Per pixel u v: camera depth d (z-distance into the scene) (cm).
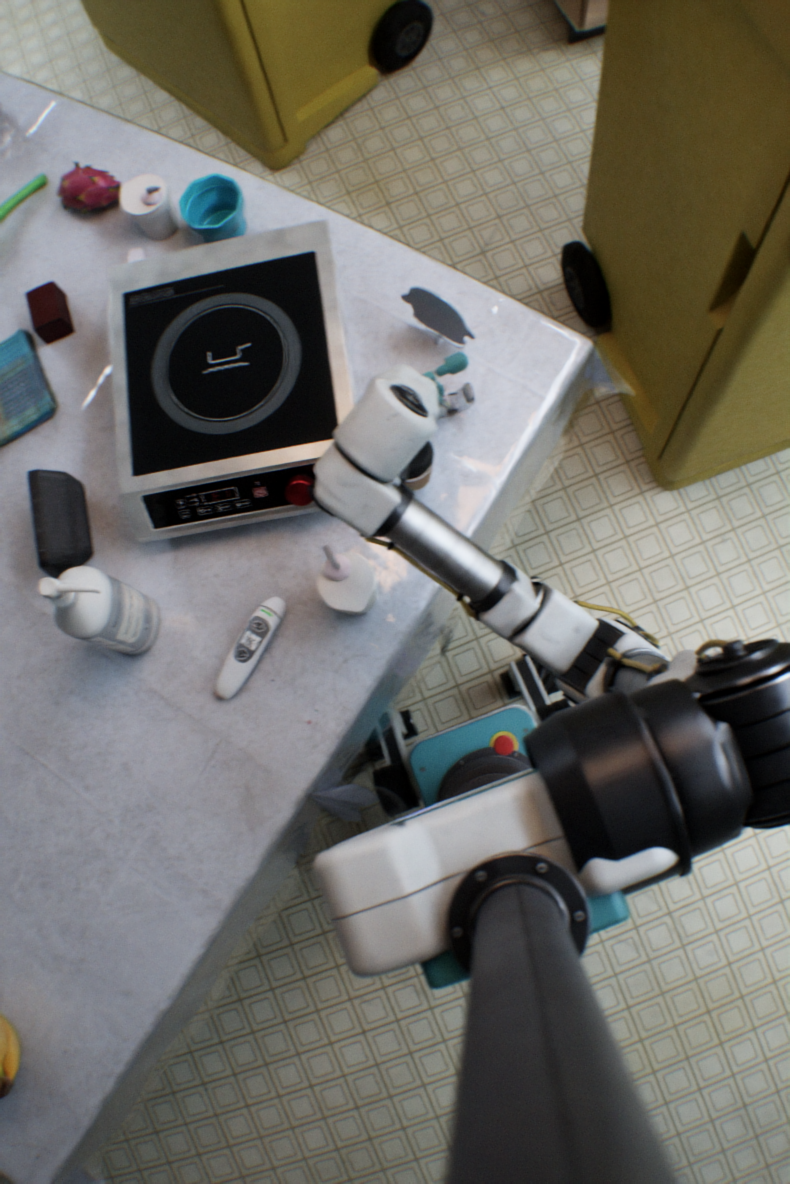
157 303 123.3
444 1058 179.9
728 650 58.4
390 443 85.2
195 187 130.3
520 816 56.6
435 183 214.9
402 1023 182.4
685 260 134.3
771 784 53.8
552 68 216.8
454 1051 179.9
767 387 144.3
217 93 203.5
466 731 151.8
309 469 117.3
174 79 217.5
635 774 53.3
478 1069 21.8
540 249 208.0
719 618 188.0
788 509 189.8
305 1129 180.9
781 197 96.4
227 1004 187.9
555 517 196.6
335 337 118.7
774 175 94.6
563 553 195.0
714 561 190.2
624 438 197.5
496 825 56.7
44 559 121.4
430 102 219.5
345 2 191.3
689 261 132.9
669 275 147.9
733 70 95.0
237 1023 186.9
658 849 53.3
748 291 114.1
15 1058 112.5
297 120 209.0
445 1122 177.4
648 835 53.0
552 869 53.9
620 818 52.9
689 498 193.2
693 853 55.4
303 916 189.1
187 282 123.3
